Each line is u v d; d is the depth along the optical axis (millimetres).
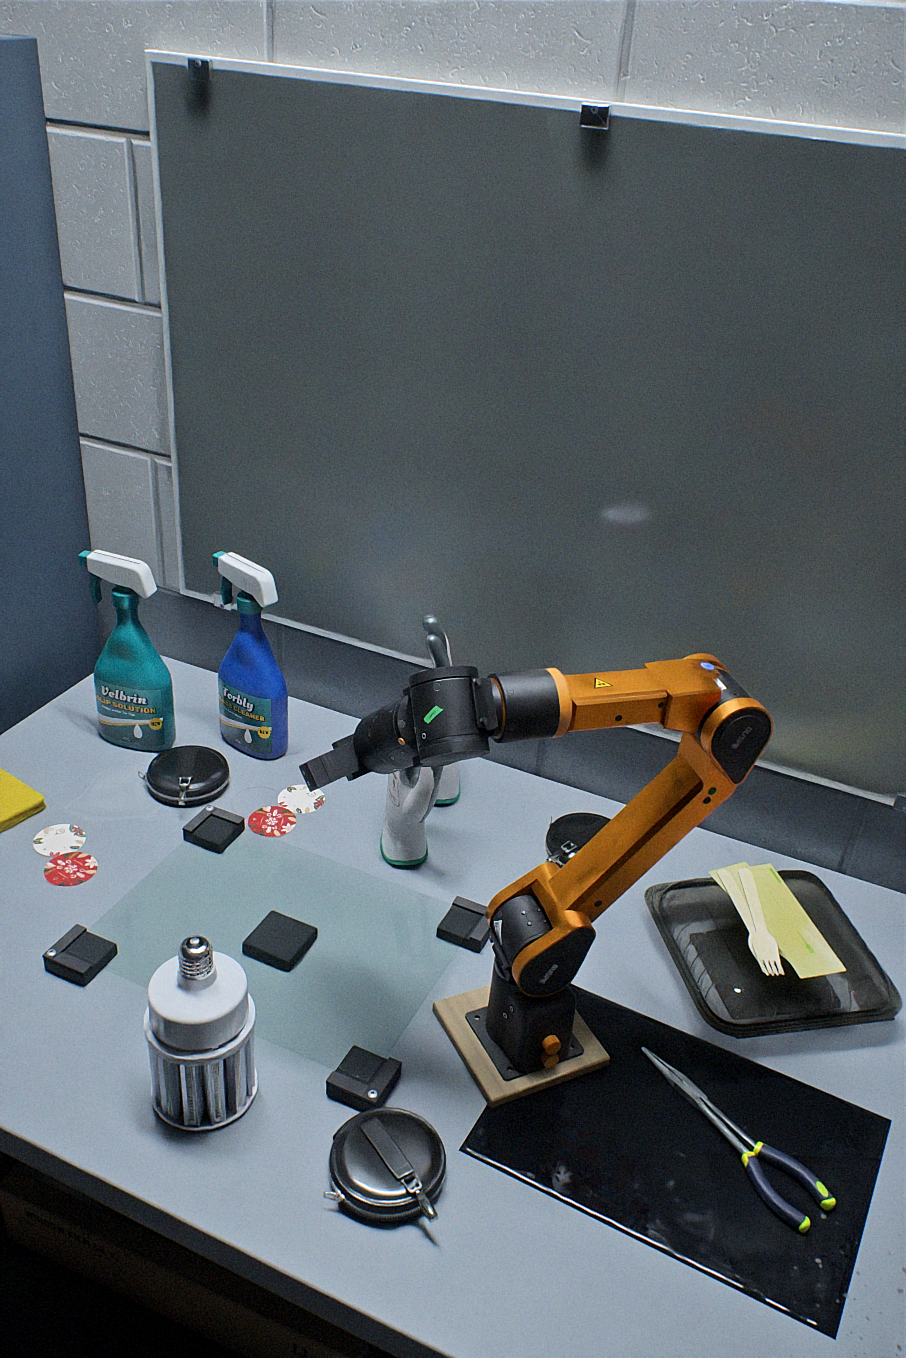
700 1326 953
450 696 931
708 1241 1018
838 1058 1201
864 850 1430
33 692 1721
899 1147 1113
